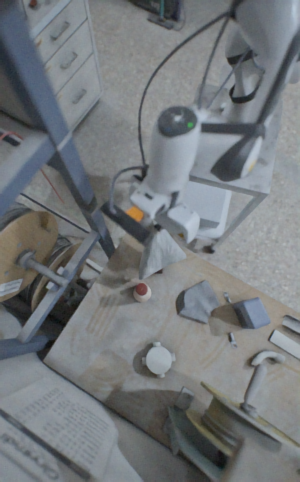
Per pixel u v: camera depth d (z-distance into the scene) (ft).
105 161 6.600
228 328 2.861
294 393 2.696
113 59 7.500
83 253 2.551
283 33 1.321
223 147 1.542
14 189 1.233
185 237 1.984
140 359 2.766
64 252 3.573
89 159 6.610
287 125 6.957
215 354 2.788
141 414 2.628
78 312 2.888
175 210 1.939
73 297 4.970
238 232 6.130
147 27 7.851
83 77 5.889
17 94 1.081
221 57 7.567
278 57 1.363
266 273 5.875
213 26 7.893
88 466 1.576
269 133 3.545
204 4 8.140
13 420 1.572
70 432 1.809
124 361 2.759
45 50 4.661
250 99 2.783
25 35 0.883
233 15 1.514
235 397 2.679
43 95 1.083
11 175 1.187
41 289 3.524
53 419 1.838
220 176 1.645
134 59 7.509
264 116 1.460
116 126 6.886
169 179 1.621
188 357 2.777
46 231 2.570
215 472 1.618
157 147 1.463
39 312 2.396
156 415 2.628
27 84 0.988
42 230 2.494
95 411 2.401
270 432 1.675
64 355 2.768
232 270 5.884
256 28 1.365
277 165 6.624
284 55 1.356
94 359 2.761
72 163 1.531
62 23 4.687
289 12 1.292
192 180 3.467
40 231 2.472
